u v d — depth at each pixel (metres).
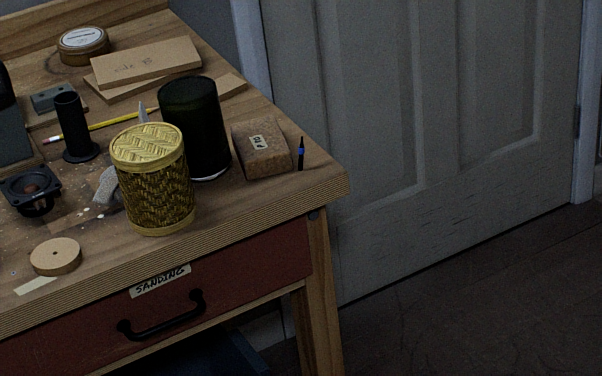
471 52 2.189
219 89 1.475
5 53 1.644
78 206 1.295
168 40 1.595
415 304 2.359
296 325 1.519
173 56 1.549
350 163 2.172
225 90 1.471
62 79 1.579
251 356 1.710
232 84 1.483
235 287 1.332
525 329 2.255
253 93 1.479
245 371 1.733
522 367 2.164
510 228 2.545
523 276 2.396
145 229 1.222
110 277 1.192
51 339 1.228
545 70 2.317
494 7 2.155
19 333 1.201
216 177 1.314
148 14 1.734
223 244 1.251
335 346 1.497
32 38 1.654
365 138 2.158
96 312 1.241
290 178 1.294
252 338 2.261
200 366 1.907
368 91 2.099
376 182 2.237
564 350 2.191
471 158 2.358
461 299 2.356
